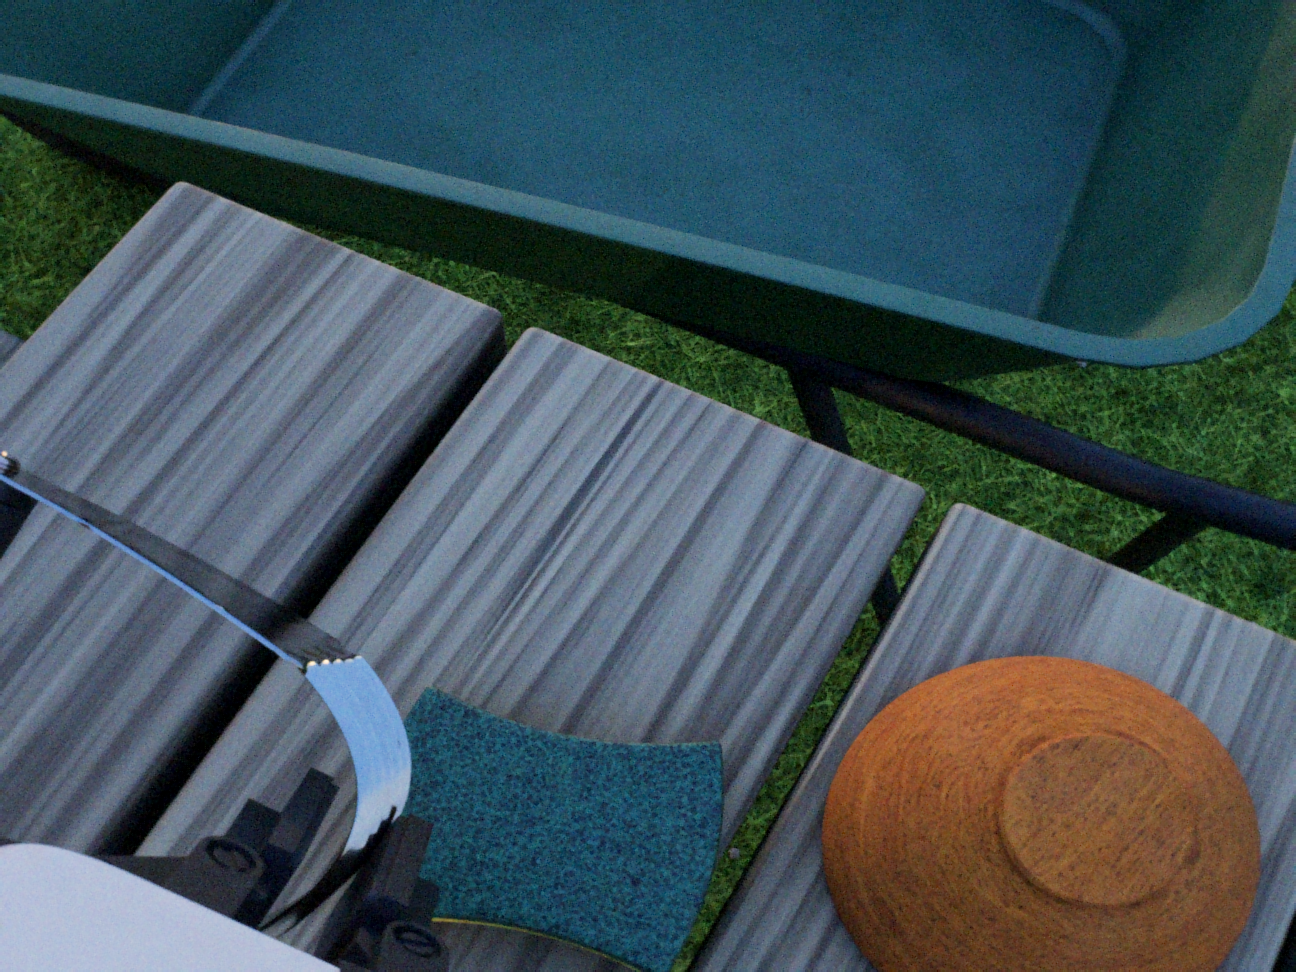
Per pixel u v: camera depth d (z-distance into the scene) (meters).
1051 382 1.319
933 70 1.012
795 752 1.138
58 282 1.336
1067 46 1.019
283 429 0.443
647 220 0.952
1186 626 0.422
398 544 0.426
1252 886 0.357
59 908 0.182
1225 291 0.649
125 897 0.193
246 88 1.041
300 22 1.076
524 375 0.457
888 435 1.285
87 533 0.423
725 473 0.442
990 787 0.349
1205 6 0.903
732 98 1.007
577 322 1.333
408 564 0.423
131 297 0.465
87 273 1.342
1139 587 0.427
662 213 0.954
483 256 0.880
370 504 0.443
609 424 0.449
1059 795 0.342
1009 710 0.365
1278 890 0.382
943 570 0.428
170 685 0.401
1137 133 0.901
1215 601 1.215
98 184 1.396
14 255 1.350
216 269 0.472
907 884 0.349
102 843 0.379
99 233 1.366
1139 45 0.995
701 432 0.449
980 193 0.949
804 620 0.419
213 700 0.403
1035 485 1.265
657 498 0.437
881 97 1.000
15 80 0.736
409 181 0.679
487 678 0.407
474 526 0.430
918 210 0.944
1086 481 0.853
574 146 0.990
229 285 0.469
